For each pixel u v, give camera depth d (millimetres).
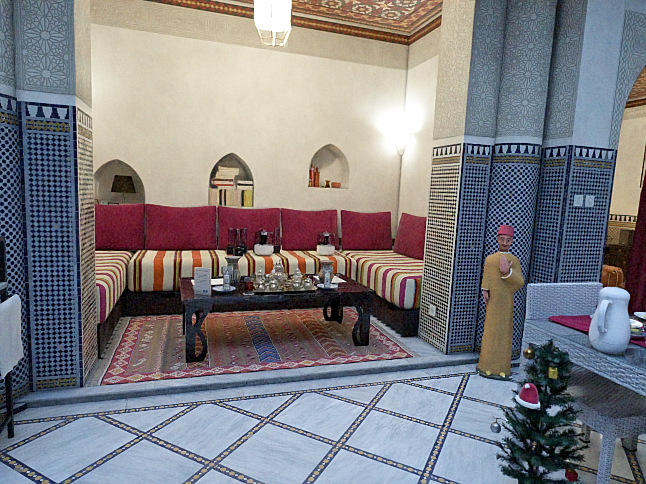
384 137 5358
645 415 1719
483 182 3238
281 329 3756
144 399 2533
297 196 5108
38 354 2446
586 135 3028
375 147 5338
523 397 1565
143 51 4397
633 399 1842
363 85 5182
